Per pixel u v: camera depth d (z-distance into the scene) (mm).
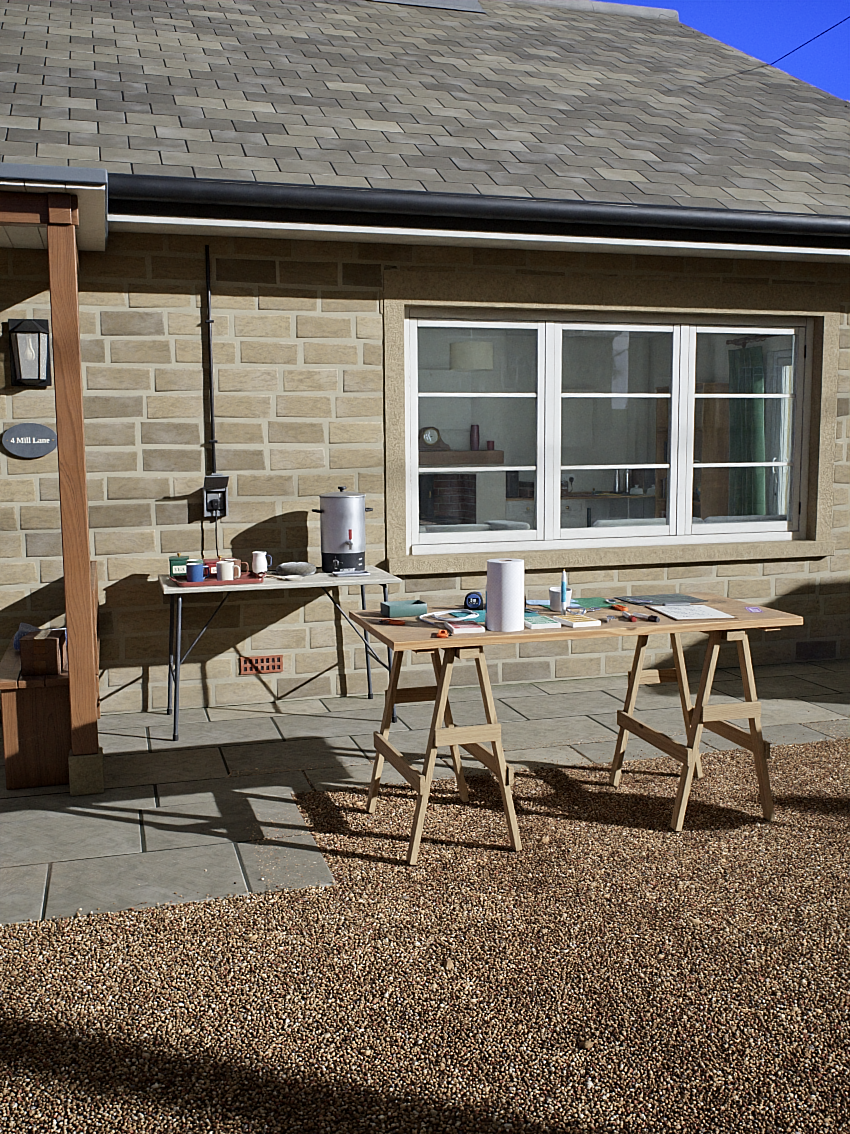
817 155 6953
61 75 6043
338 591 5763
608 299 5996
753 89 8532
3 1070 2415
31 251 5149
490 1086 2334
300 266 5510
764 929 3065
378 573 5403
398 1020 2609
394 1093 2312
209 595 5572
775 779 4399
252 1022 2593
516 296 5844
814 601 6613
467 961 2888
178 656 4969
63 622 5384
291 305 5519
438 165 5594
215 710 5574
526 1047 2489
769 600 6523
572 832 3825
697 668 6437
